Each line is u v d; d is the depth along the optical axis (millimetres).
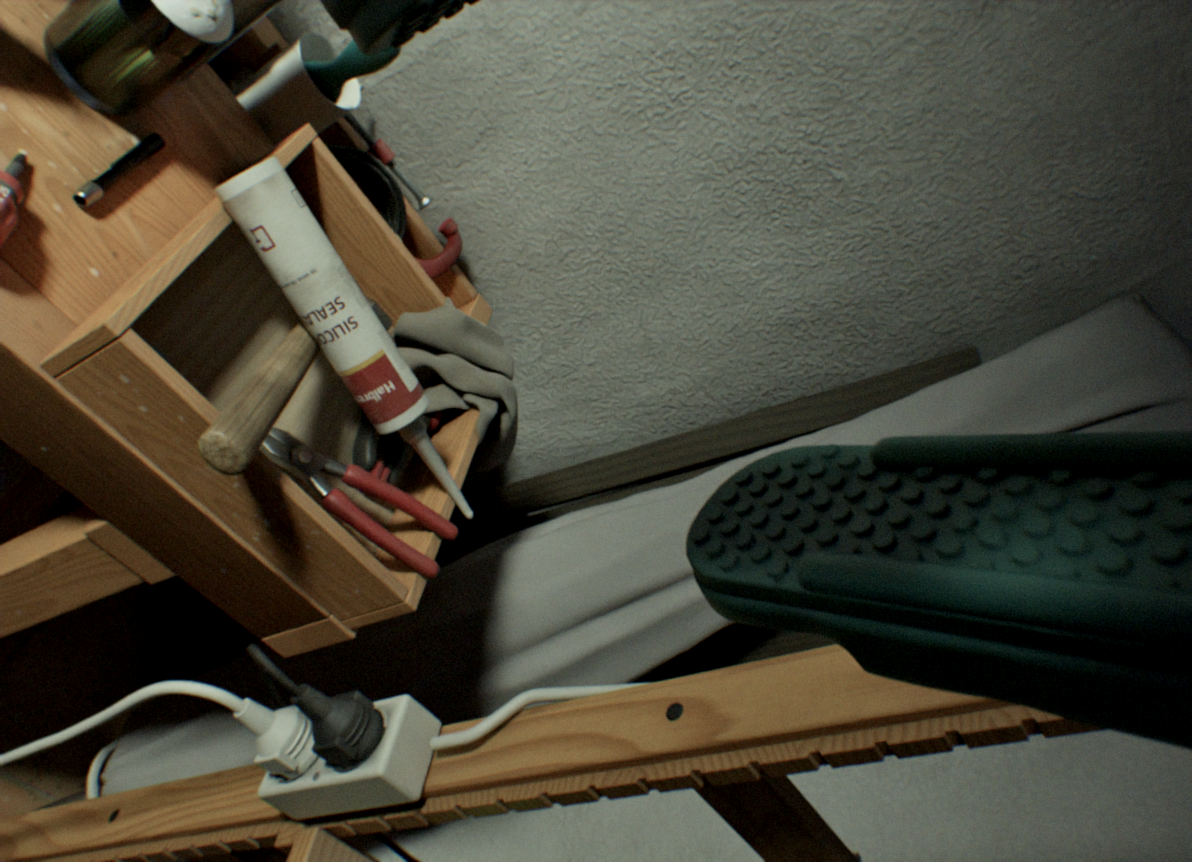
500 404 823
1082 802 774
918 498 103
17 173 530
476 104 872
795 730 397
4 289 510
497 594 927
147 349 501
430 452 682
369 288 791
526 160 906
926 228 891
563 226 954
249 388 540
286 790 513
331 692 939
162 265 529
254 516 581
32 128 560
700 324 1016
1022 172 838
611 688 485
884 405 993
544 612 902
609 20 799
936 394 895
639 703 459
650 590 900
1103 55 759
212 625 1343
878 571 93
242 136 730
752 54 803
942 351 991
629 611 907
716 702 432
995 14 751
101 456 557
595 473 1124
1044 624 79
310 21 844
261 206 572
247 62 787
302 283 597
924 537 97
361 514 629
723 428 1065
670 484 1081
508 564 948
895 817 855
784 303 977
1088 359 870
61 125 580
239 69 792
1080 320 894
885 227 897
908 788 868
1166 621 71
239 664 1021
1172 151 805
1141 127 794
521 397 1136
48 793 1199
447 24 823
